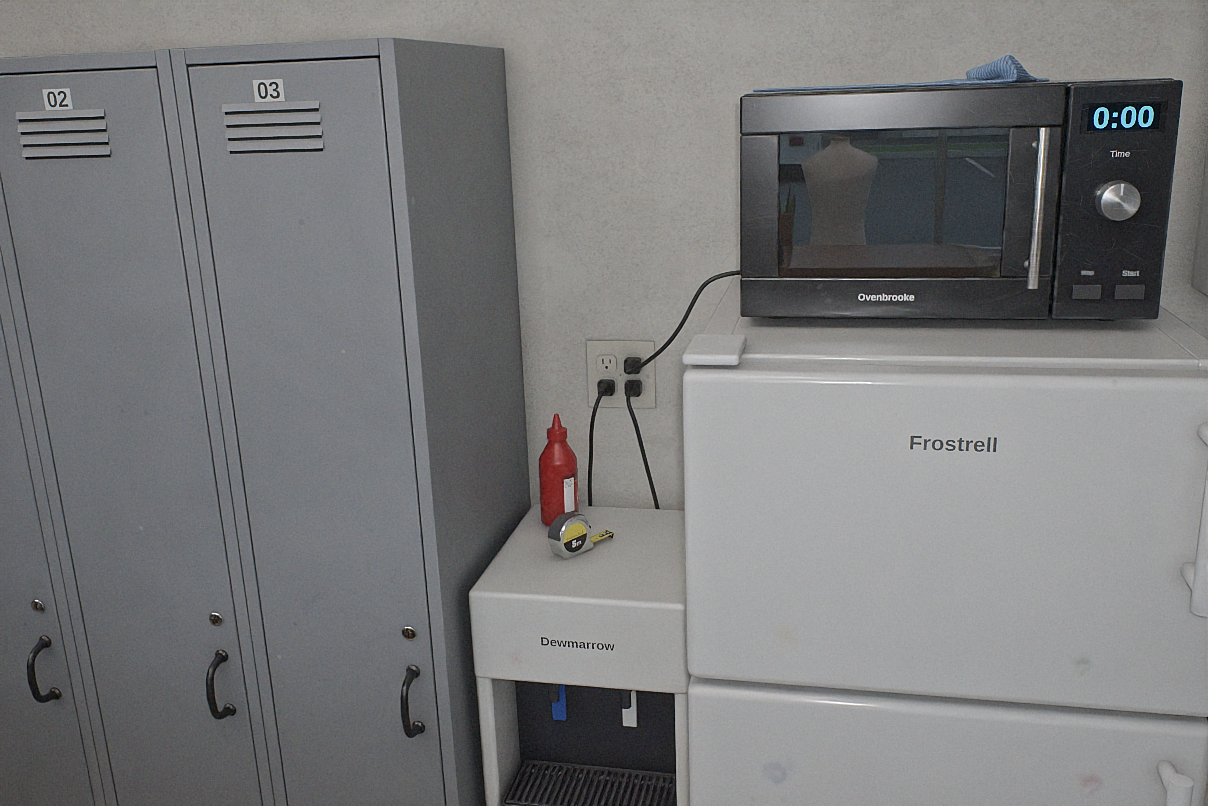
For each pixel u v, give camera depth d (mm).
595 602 1509
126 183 1418
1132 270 1185
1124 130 1148
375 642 1536
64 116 1407
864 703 1193
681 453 1840
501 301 1728
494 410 1706
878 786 1214
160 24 1824
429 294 1424
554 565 1622
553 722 1716
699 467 1154
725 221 1716
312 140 1348
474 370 1607
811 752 1220
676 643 1499
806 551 1155
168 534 1560
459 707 1577
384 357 1409
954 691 1164
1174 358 1089
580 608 1516
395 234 1364
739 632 1198
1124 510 1072
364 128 1329
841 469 1122
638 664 1521
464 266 1554
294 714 1602
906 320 1307
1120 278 1190
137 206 1424
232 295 1431
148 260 1443
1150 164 1152
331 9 1755
